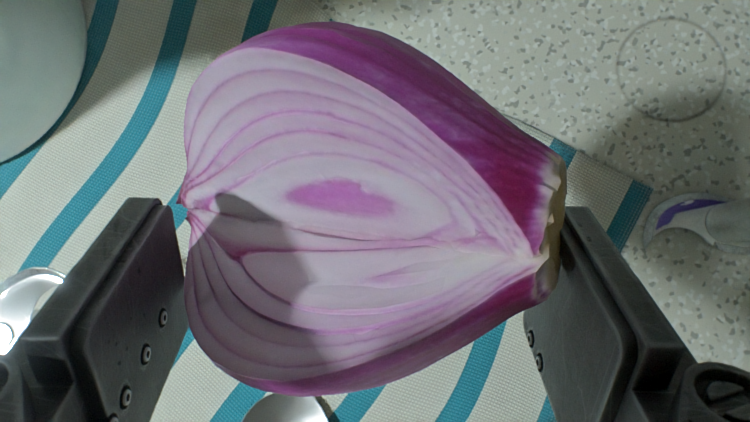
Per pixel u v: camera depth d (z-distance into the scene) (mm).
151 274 95
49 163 271
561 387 96
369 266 96
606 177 258
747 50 262
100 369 77
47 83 255
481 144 82
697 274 254
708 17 264
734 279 253
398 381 254
